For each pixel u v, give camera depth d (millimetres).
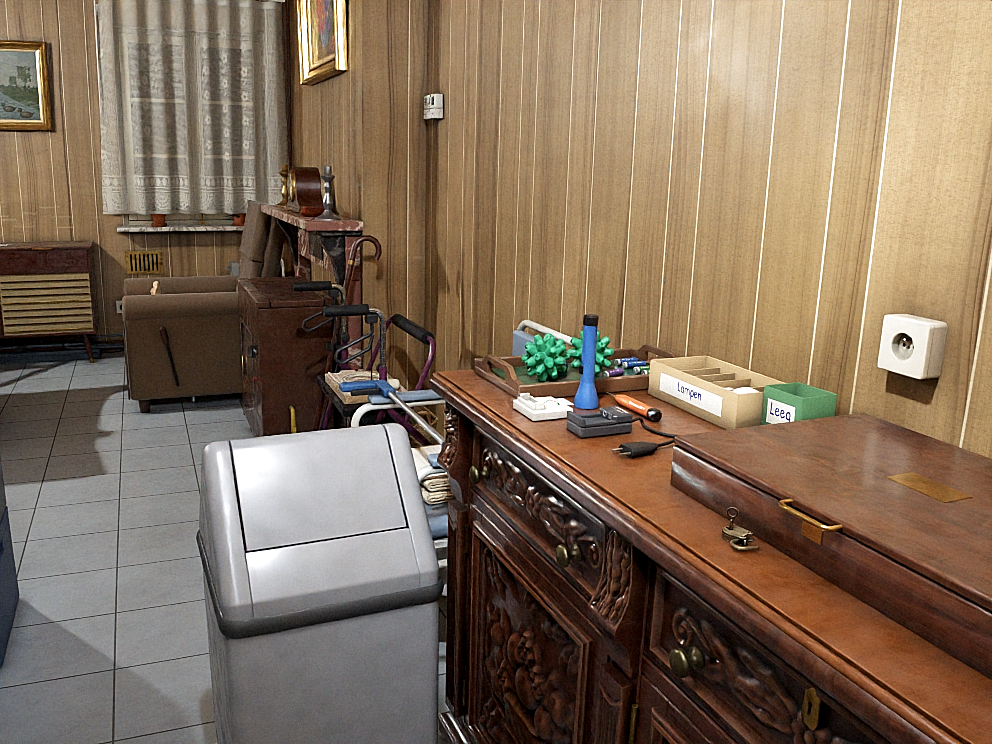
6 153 5183
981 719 607
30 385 4749
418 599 1337
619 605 1046
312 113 3870
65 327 5177
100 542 2829
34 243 5225
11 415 4184
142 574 2621
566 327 2216
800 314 1419
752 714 872
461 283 2915
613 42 1900
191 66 5301
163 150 5345
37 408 4316
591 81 2004
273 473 1331
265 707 1274
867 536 771
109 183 5291
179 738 1872
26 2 5027
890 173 1222
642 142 1823
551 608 1272
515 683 1444
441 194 3041
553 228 2244
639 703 1071
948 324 1150
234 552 1251
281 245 4475
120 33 5093
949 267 1142
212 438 3940
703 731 943
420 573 1336
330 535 1314
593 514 1056
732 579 826
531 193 2353
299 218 3204
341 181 3413
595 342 1380
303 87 4033
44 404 4391
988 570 702
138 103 5197
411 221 3211
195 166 5670
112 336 5467
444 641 2311
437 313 3173
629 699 1081
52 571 2613
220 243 5839
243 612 1223
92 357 5308
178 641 2260
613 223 1960
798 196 1402
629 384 1512
